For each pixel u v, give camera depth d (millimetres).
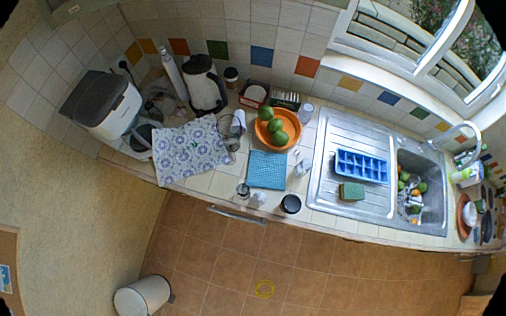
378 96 624
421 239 530
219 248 1363
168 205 1484
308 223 580
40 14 173
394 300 1118
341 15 473
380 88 576
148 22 567
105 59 550
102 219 768
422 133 682
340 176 638
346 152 645
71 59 398
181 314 1157
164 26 583
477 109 426
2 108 183
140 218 1132
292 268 1300
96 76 414
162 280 1203
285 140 610
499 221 437
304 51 565
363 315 1105
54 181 464
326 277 1262
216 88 637
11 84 192
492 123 319
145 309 825
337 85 659
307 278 1267
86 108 368
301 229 1412
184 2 471
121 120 432
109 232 832
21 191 310
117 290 859
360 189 585
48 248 423
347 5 174
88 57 467
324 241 1370
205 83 581
